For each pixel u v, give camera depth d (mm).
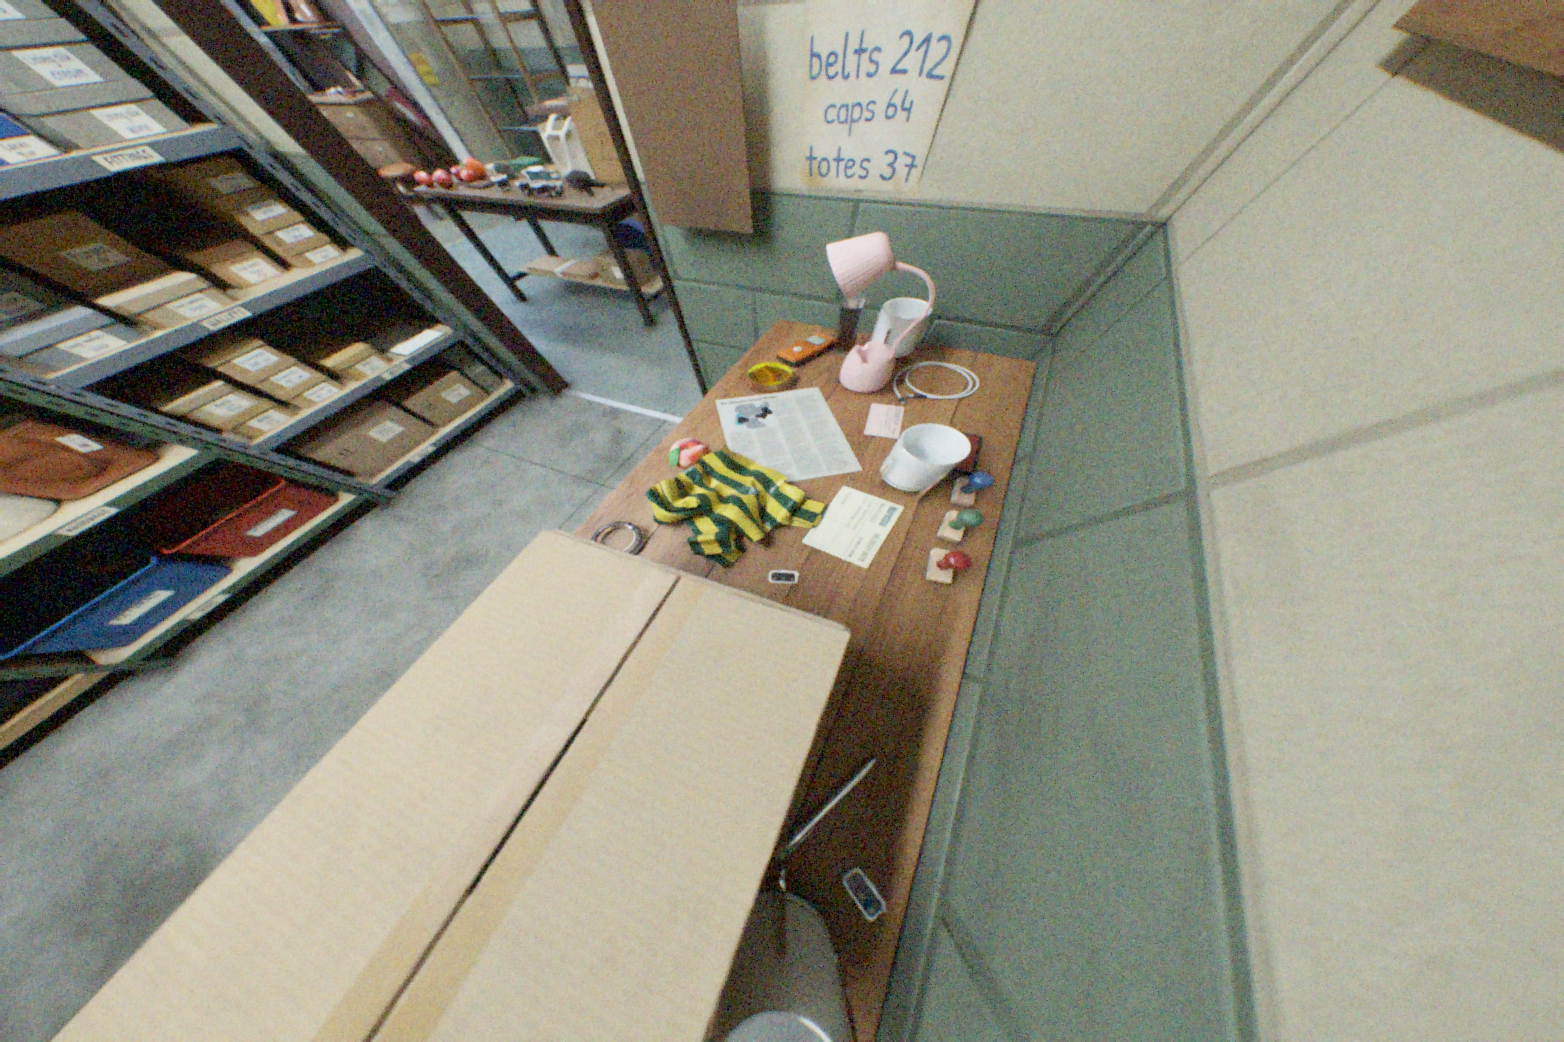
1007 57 422
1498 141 189
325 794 205
